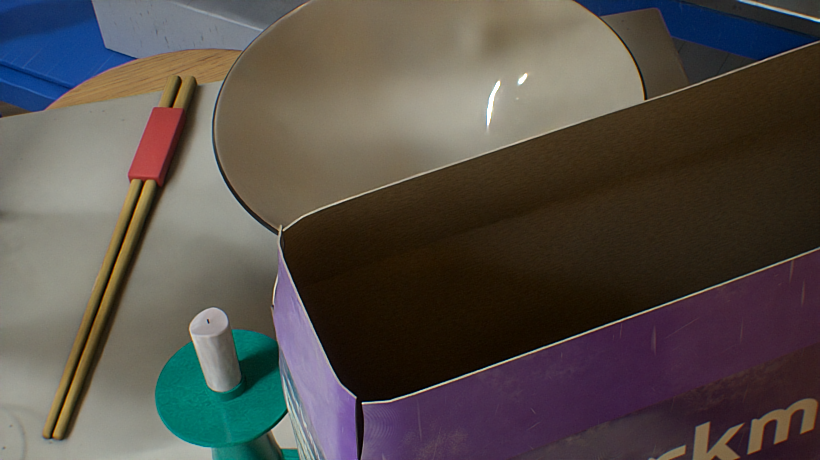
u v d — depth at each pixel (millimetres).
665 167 385
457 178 353
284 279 335
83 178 776
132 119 803
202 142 787
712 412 345
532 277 397
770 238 424
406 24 734
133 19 1594
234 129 678
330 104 727
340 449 320
